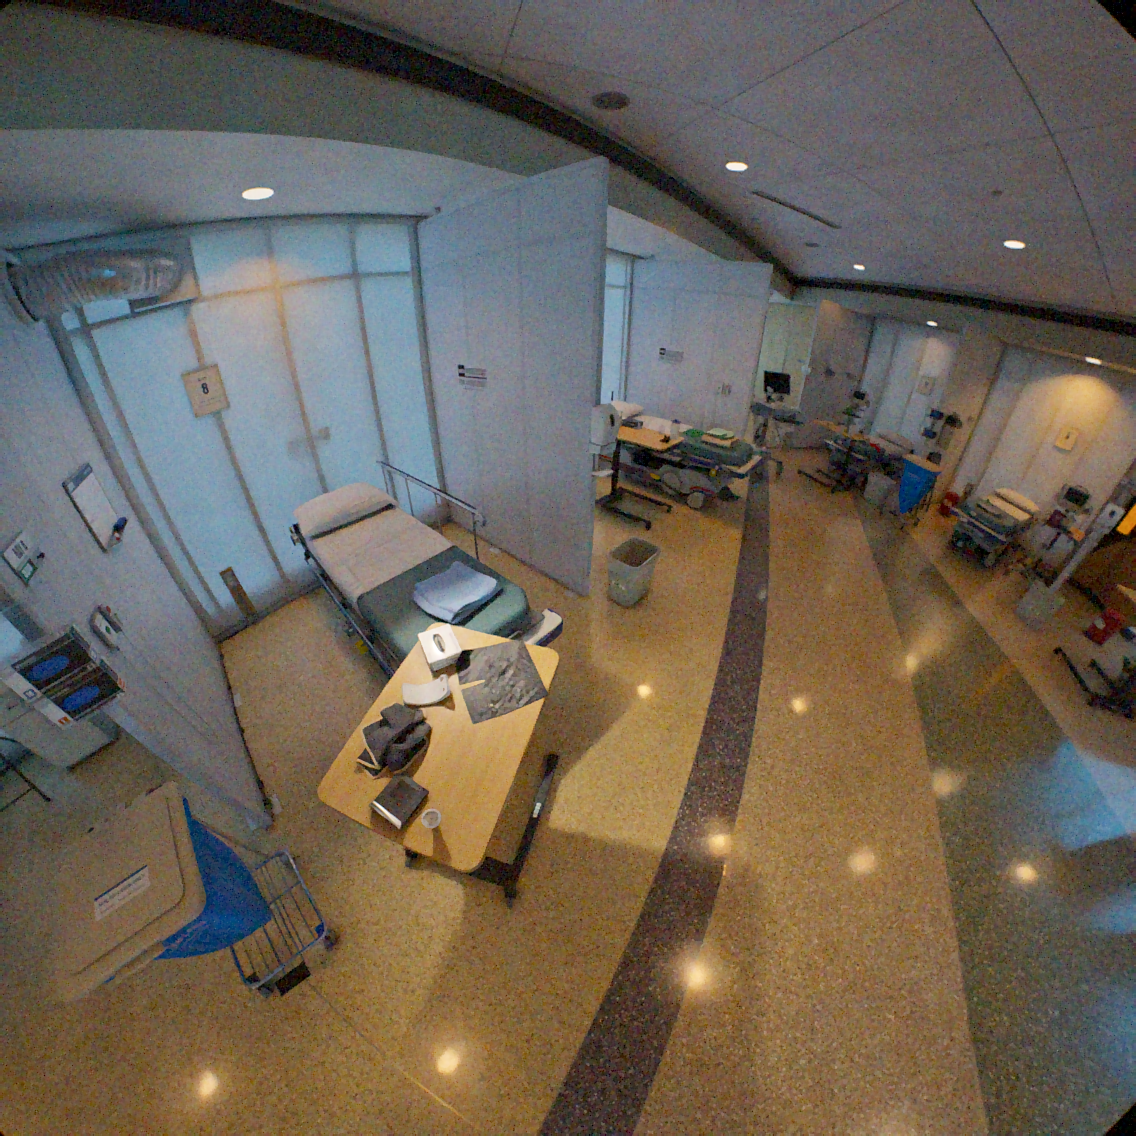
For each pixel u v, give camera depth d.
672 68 1.006
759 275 3.165
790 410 4.322
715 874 1.325
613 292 4.028
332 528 2.238
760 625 2.590
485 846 0.784
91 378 1.181
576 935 1.161
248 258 1.532
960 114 0.733
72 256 0.738
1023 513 3.075
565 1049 0.807
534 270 1.795
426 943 1.106
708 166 2.040
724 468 3.479
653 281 3.994
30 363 0.752
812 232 3.037
